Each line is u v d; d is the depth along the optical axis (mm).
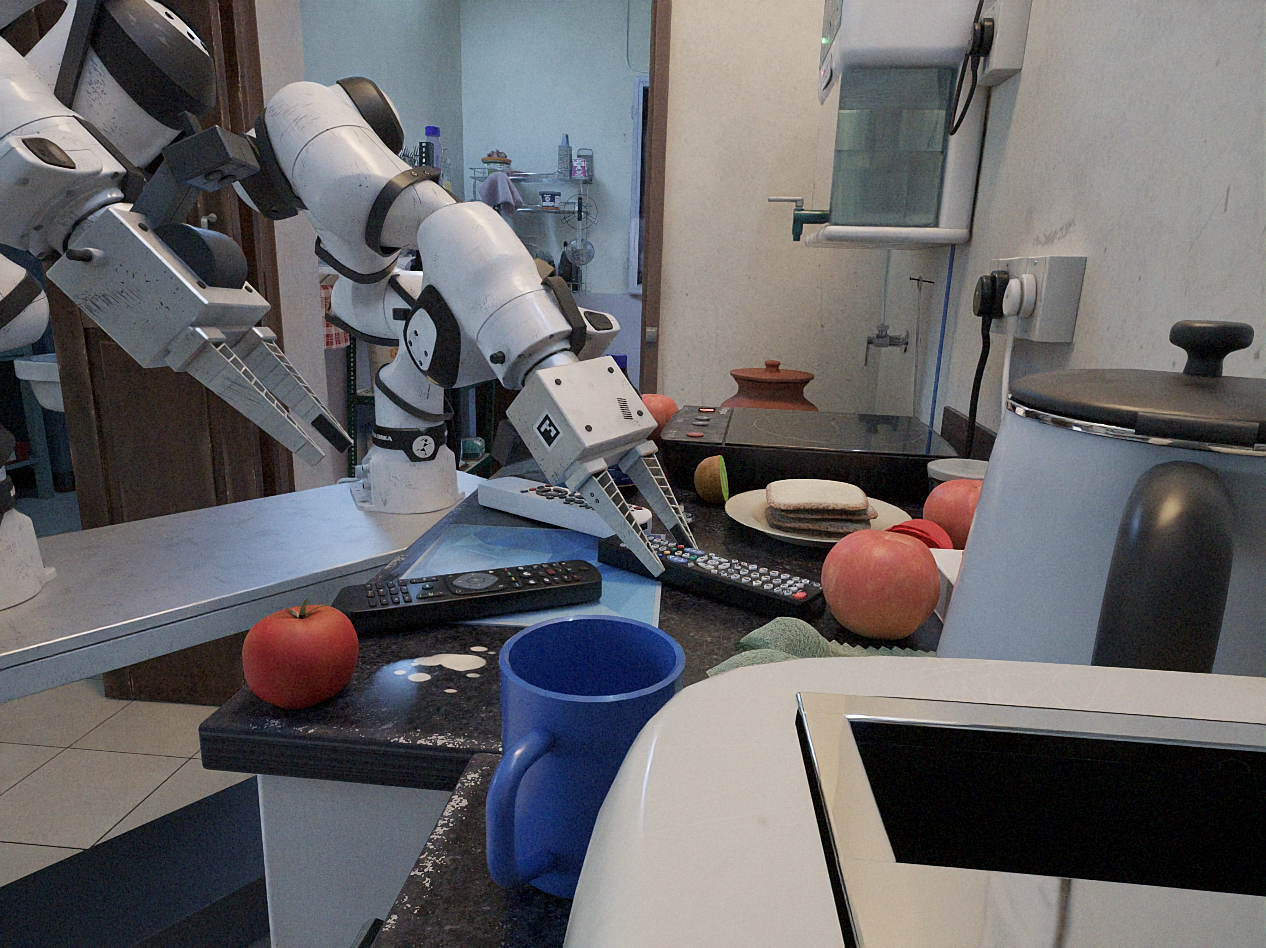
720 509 902
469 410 4594
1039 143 954
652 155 1752
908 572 553
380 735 449
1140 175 716
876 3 1123
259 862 1197
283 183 890
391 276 1251
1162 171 681
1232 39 599
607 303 4363
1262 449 230
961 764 130
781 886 94
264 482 1999
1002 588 285
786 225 1771
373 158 849
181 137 668
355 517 1296
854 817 105
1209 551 189
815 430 1050
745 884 94
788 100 1710
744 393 1577
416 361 808
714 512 889
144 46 582
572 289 4190
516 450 774
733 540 797
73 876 1165
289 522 1262
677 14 1695
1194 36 648
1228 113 597
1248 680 149
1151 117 705
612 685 387
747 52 1697
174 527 1222
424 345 778
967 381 1170
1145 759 127
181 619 949
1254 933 89
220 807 1314
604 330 757
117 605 945
